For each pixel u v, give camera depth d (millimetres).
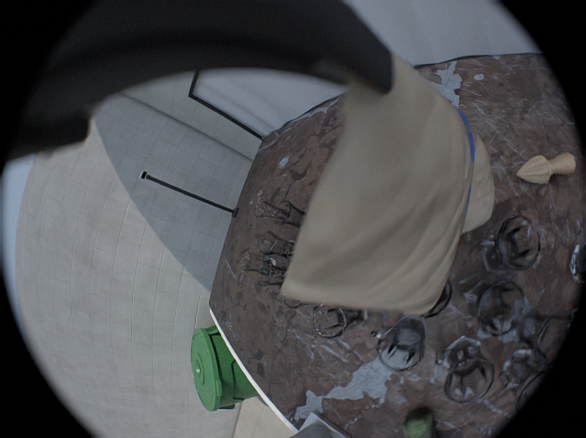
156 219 1045
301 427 217
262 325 488
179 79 653
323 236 55
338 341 299
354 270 60
